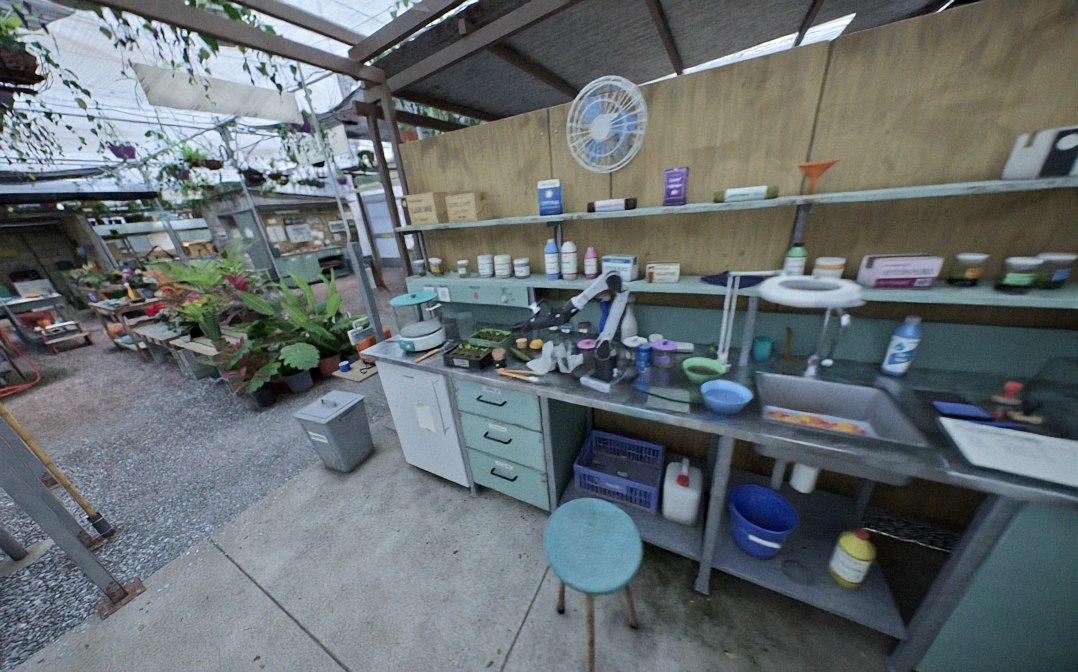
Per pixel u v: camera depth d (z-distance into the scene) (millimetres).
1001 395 1014
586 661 1203
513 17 1568
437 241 2183
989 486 775
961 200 1070
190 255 11647
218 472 2344
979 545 856
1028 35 904
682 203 1301
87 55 3160
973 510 1371
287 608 1463
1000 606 885
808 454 1025
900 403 1049
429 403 1800
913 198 1117
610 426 2095
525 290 1703
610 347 1257
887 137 1093
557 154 1610
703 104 1281
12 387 4143
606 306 1631
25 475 1646
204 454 2551
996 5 909
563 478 1770
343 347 3739
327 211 9723
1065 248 1010
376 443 2475
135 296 4675
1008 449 832
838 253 1262
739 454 1760
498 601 1412
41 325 5779
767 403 1314
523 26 1570
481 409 1597
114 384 3977
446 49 1776
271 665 1278
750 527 1245
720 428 1033
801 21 2356
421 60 2001
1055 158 840
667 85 1310
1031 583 833
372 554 1662
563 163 1613
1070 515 750
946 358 1186
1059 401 993
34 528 2024
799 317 1348
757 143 1250
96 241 8423
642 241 1579
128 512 2075
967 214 1075
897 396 1082
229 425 2901
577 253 1756
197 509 2045
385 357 1774
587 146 1310
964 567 891
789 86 1154
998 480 770
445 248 2174
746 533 1236
